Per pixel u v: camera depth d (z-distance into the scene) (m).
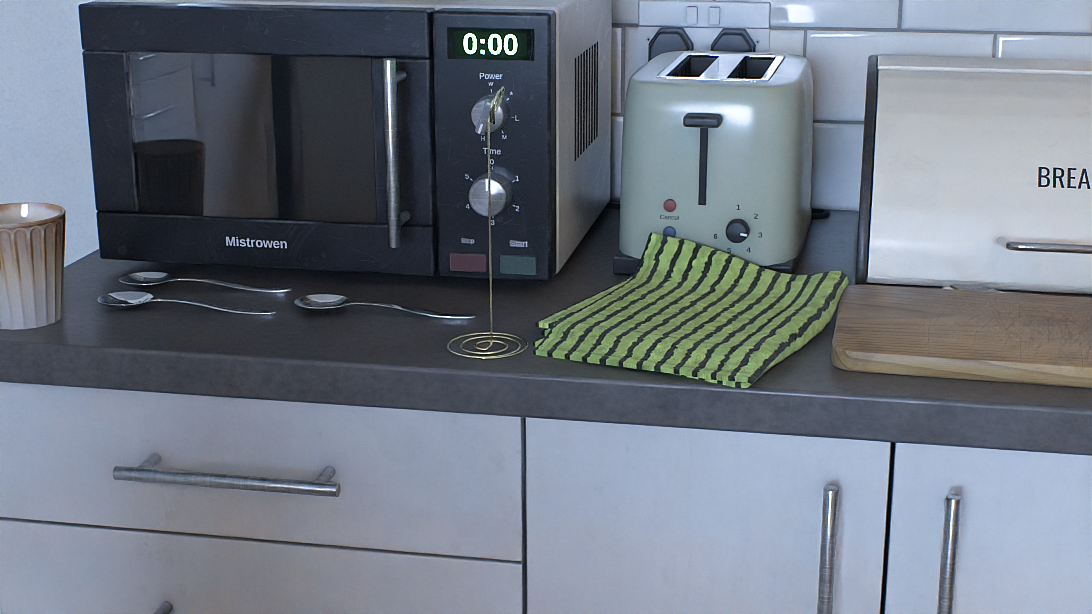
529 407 1.262
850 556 1.287
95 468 1.403
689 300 1.393
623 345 1.286
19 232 1.338
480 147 1.434
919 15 1.711
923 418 1.201
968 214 1.467
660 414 1.242
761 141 1.443
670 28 1.745
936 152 1.488
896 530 1.273
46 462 1.411
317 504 1.370
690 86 1.452
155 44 1.466
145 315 1.410
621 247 1.520
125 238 1.529
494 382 1.261
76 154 1.960
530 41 1.397
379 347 1.320
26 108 1.956
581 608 1.348
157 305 1.440
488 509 1.339
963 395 1.204
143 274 1.510
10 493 1.428
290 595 1.401
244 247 1.507
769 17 1.734
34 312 1.368
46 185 1.981
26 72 1.942
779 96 1.441
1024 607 1.271
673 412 1.239
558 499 1.324
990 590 1.272
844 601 1.299
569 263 1.576
